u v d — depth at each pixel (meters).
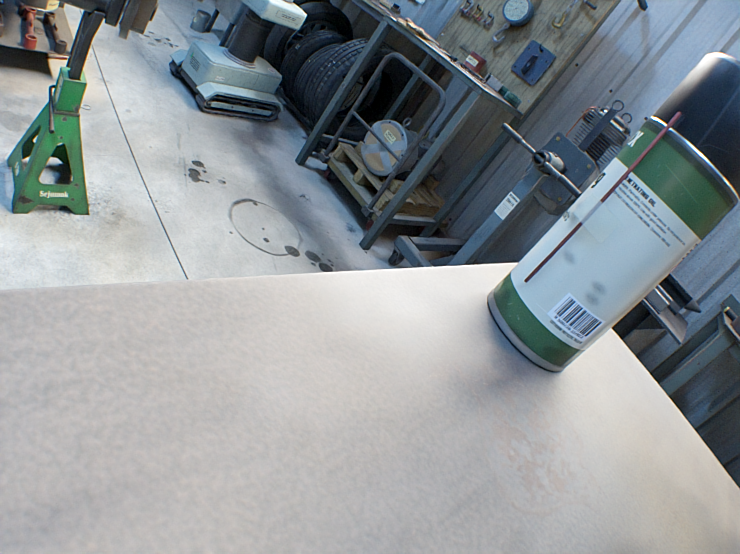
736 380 1.721
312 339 0.169
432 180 2.517
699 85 0.189
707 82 0.185
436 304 0.241
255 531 0.105
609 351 0.350
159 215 1.486
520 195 1.686
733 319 1.436
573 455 0.211
